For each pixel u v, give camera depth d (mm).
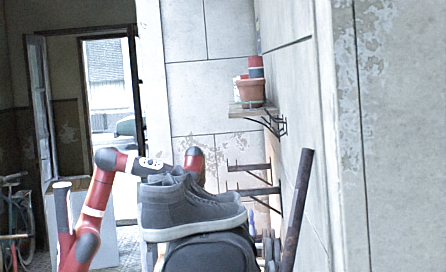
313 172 1580
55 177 8040
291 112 2059
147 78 4197
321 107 1088
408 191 970
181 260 1682
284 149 2497
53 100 9736
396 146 964
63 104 9744
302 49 1605
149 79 4197
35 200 8137
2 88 7692
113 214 6747
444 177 968
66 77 9714
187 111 4231
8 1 7945
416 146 964
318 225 1564
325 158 1095
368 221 974
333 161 1009
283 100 2350
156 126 4221
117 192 11064
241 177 4264
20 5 7949
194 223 1741
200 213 1748
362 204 971
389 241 976
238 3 4175
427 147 964
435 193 970
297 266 2317
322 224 1483
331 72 960
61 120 9763
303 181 1494
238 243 1763
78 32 8006
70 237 3183
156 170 3223
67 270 3162
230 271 1680
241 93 2720
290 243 1485
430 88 958
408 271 979
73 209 6678
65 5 7947
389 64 955
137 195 5817
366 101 959
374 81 957
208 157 4254
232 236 1773
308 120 1598
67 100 9735
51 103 9699
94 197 3373
